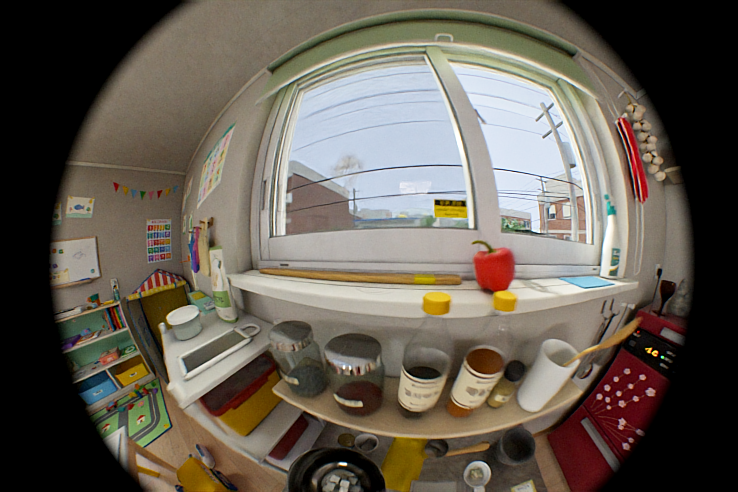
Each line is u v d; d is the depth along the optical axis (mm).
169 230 719
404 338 280
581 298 104
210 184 444
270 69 220
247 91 319
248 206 419
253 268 460
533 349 198
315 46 186
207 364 137
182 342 152
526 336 205
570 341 148
